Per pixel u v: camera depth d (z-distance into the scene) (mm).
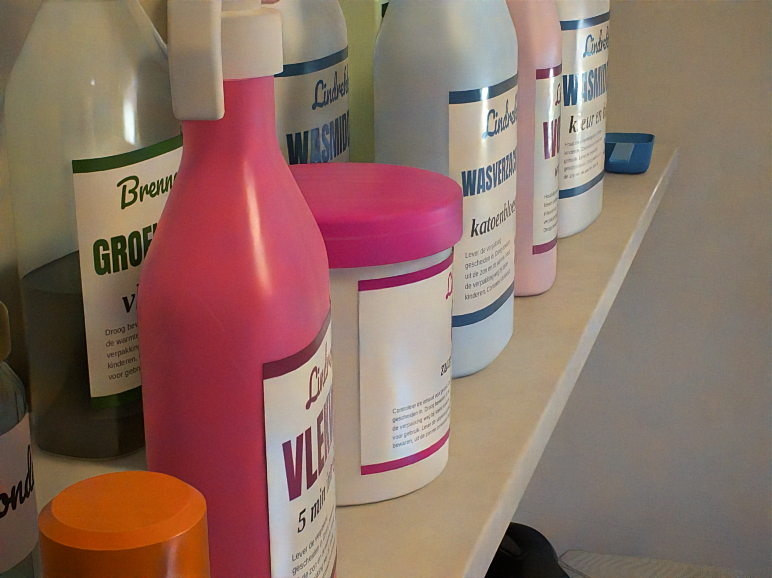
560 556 1441
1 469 454
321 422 424
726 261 1374
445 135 662
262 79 397
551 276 852
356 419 548
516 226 827
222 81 367
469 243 682
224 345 385
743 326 1388
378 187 561
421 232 533
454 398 678
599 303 833
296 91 725
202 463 396
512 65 705
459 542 529
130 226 585
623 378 1442
